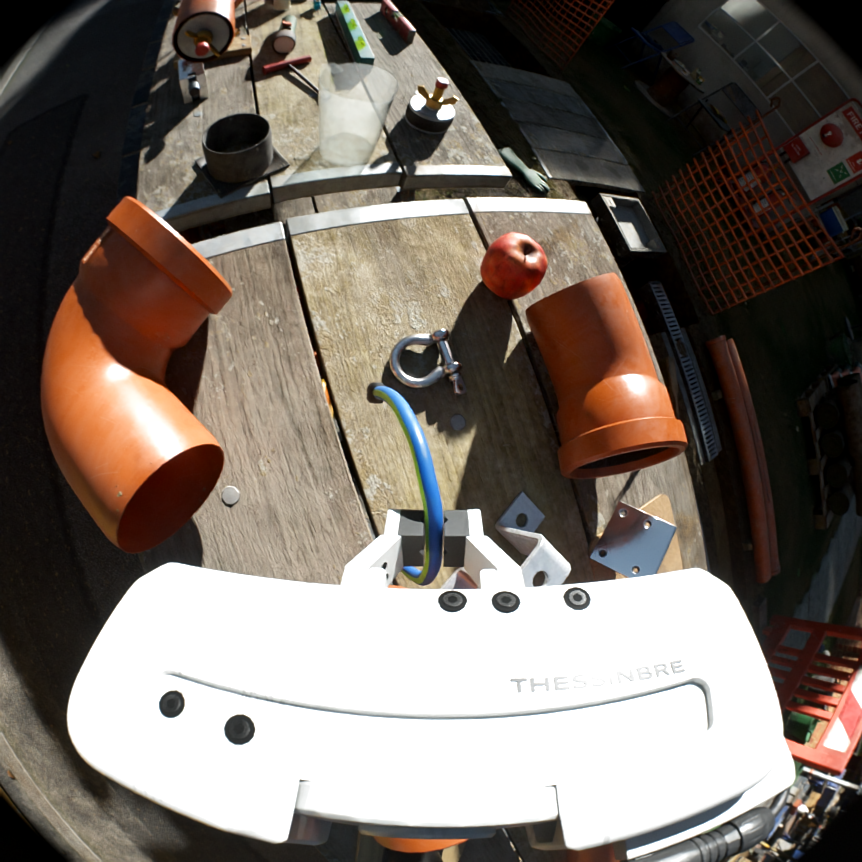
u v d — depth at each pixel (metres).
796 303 2.561
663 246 1.672
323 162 0.492
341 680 0.074
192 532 0.277
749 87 1.698
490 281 0.363
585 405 0.313
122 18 0.927
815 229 3.476
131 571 0.836
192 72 0.381
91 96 0.883
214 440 0.234
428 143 0.559
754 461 1.546
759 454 1.591
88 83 0.872
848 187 1.385
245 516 0.294
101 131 0.909
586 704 0.067
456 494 0.354
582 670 0.074
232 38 0.333
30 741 0.519
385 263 0.367
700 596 0.088
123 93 0.947
